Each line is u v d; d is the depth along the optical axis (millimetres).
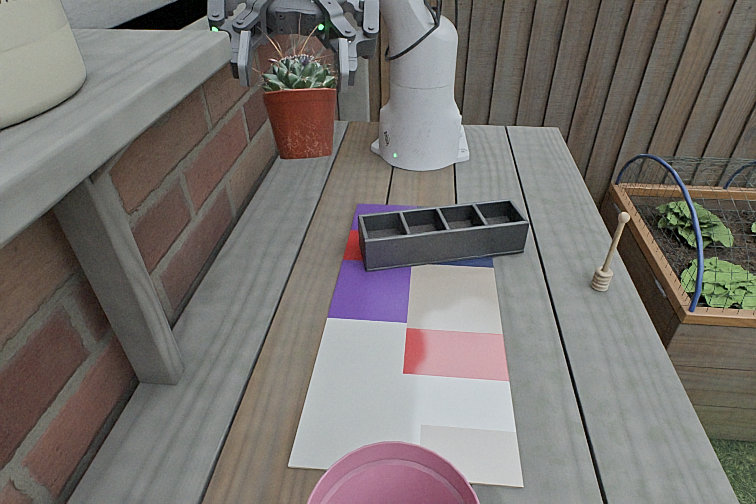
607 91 1472
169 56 264
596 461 420
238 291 598
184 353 519
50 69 195
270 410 462
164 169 545
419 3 703
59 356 400
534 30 1379
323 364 503
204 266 658
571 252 658
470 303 575
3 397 347
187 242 607
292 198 777
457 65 1464
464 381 484
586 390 478
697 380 1211
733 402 1249
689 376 1205
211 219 672
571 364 504
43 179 167
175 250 578
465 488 306
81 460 433
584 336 535
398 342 526
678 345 1144
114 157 331
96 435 452
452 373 492
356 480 331
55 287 391
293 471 413
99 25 541
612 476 408
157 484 405
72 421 419
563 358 510
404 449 328
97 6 536
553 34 1387
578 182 814
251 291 598
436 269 627
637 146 1564
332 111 353
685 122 1506
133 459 423
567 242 677
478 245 631
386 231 655
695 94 1452
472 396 470
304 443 431
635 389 478
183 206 592
